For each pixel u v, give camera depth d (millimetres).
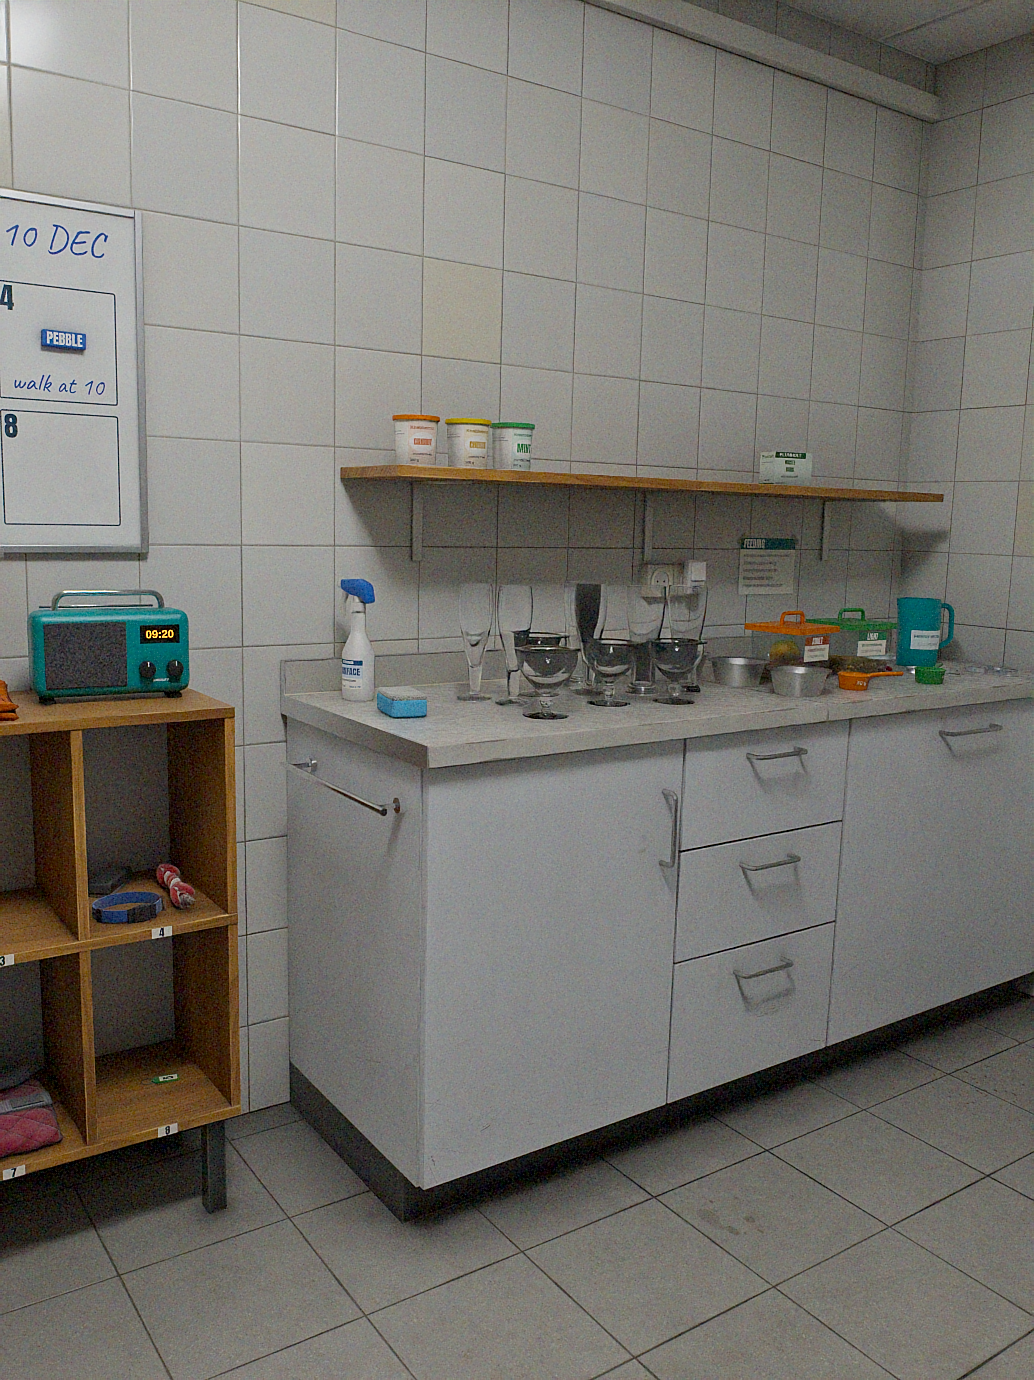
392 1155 2061
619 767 2093
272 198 2164
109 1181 2153
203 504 2174
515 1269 1932
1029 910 2967
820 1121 2439
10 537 1977
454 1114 1991
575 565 2695
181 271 2088
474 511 2517
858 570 3270
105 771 2131
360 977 2120
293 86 2155
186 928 1927
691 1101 2436
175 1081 2110
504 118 2419
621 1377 1690
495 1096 2038
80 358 2000
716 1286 1900
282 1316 1802
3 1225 2009
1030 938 2990
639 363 2717
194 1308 1814
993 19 2844
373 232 2289
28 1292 1838
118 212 1995
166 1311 1805
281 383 2227
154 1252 1949
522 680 2598
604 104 2557
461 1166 2017
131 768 2158
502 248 2462
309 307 2237
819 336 3047
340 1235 2012
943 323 3200
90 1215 2047
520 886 2002
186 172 2068
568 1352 1739
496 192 2434
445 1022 1952
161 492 2126
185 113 2052
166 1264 1919
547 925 2050
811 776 2399
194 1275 1893
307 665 2322
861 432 3195
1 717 1735
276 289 2194
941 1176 2238
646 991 2214
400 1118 2024
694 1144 2338
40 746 1969
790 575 3110
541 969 2056
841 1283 1913
